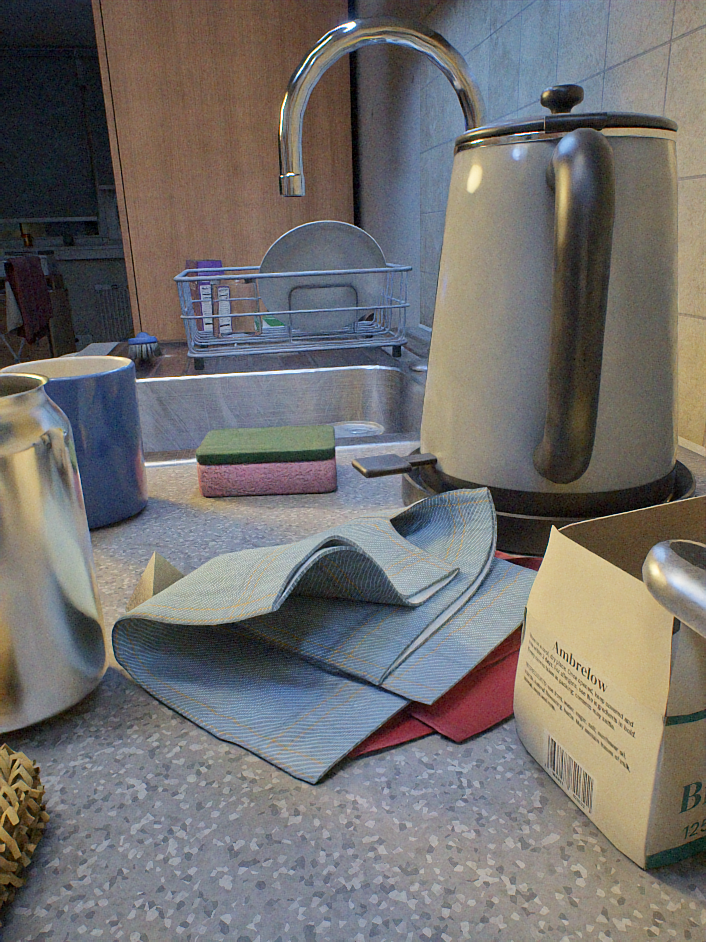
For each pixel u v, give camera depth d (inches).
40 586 9.15
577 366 11.49
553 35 27.96
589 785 7.94
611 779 7.55
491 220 14.07
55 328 206.73
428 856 7.70
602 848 7.73
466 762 9.04
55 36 196.09
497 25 33.33
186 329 36.85
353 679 10.17
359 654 10.32
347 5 65.79
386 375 36.01
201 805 8.49
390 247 60.84
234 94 66.53
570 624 7.95
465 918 6.99
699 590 5.66
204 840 7.99
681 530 9.42
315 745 9.13
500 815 8.21
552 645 8.25
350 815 8.27
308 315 41.97
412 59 49.37
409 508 13.84
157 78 65.03
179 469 21.01
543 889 7.27
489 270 14.27
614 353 13.95
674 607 5.76
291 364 38.78
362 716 9.49
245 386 35.47
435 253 46.39
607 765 7.57
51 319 203.05
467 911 7.06
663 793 7.00
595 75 25.13
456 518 13.48
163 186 67.98
